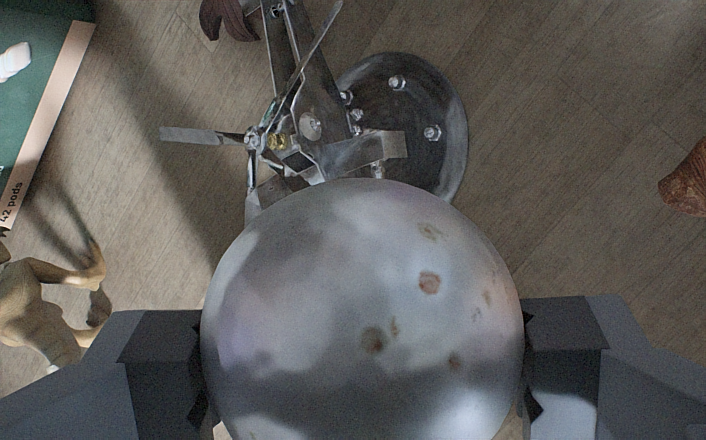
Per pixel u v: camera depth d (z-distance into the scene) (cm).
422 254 9.1
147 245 49.0
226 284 9.7
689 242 29.5
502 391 9.5
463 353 9.0
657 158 30.1
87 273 49.6
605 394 9.9
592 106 31.6
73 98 53.2
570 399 10.2
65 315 54.8
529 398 10.7
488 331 9.2
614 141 31.1
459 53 35.2
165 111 47.5
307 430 8.9
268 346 9.0
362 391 8.7
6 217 57.1
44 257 56.1
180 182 46.9
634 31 30.5
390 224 9.3
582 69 31.8
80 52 51.5
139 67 48.8
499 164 34.2
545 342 10.1
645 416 9.4
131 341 10.8
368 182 10.2
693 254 29.5
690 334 29.7
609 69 31.1
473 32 34.7
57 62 50.9
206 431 11.1
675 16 29.5
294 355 8.8
